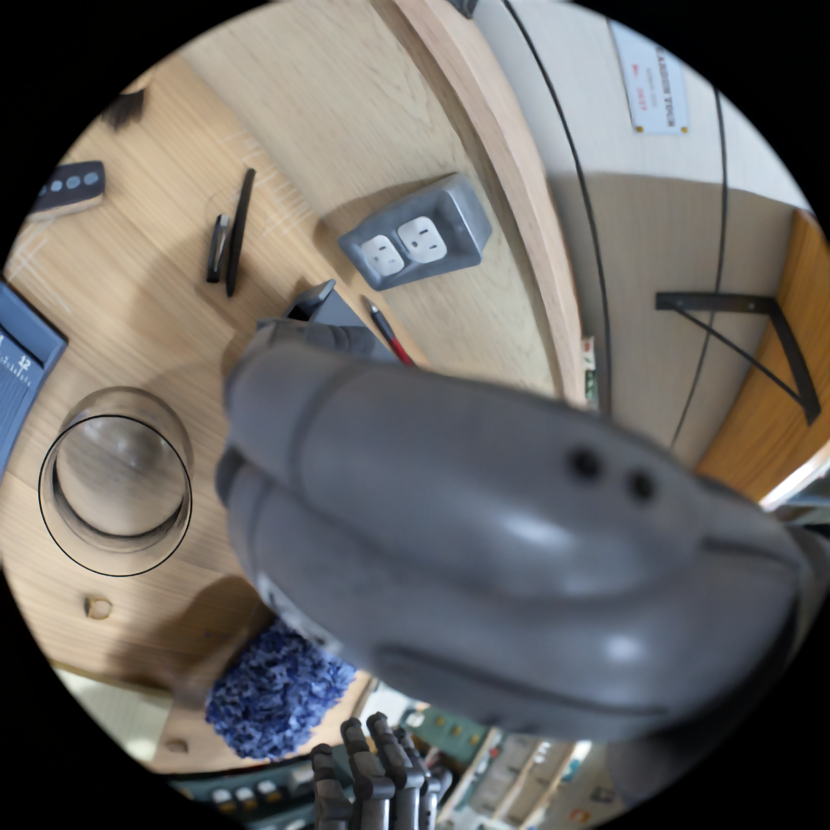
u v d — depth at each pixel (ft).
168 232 0.441
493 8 0.253
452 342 1.100
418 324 1.082
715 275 0.620
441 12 0.203
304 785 2.224
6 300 0.167
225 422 0.631
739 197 0.376
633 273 0.808
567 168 0.616
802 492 2.101
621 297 0.916
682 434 1.358
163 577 0.484
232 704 0.454
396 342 1.049
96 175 0.237
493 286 0.795
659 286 0.789
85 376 0.352
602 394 1.433
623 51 0.239
